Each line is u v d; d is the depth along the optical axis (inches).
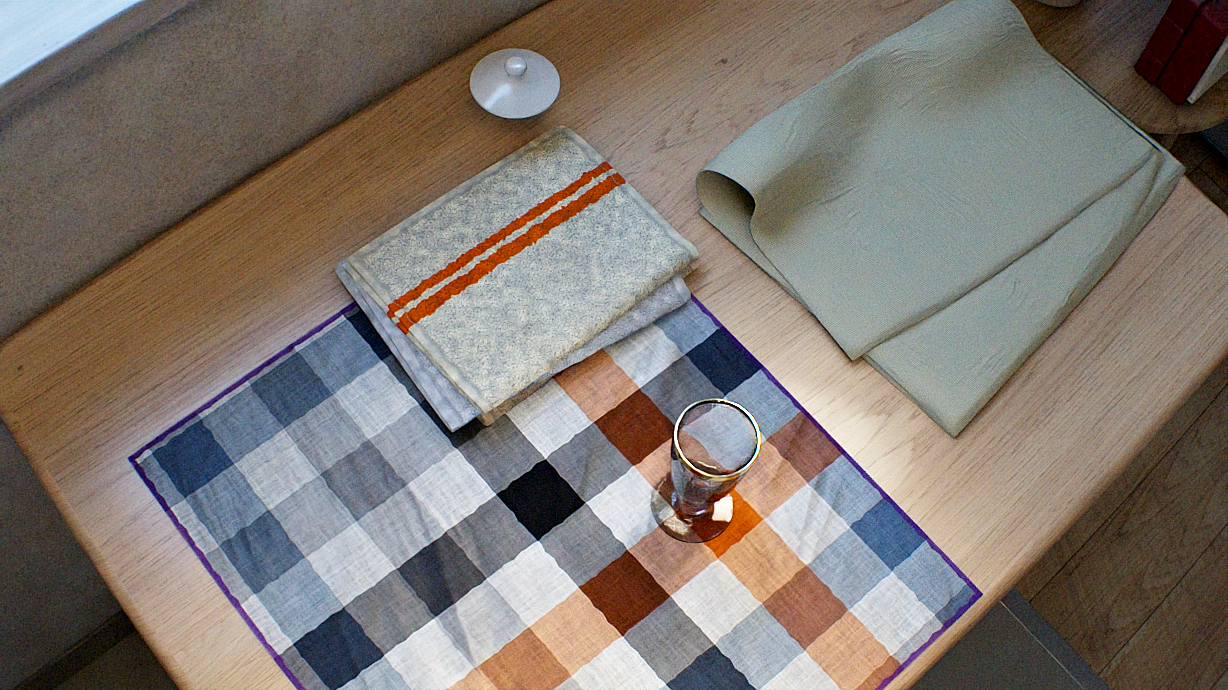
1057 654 70.59
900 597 40.35
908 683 39.19
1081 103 50.69
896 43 48.77
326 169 46.09
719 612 39.65
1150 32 67.50
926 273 45.97
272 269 43.96
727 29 50.91
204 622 37.94
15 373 41.16
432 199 45.86
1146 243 47.99
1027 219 47.57
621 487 41.31
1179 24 61.44
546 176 45.55
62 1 34.88
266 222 44.82
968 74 49.50
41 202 39.36
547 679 38.18
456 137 47.22
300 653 37.79
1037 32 66.34
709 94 49.22
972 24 49.60
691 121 48.52
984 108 49.86
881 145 48.49
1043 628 71.30
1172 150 89.47
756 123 46.41
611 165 47.22
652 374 43.33
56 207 40.08
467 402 41.50
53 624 59.92
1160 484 76.39
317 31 43.37
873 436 43.01
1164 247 48.00
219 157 44.57
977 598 40.53
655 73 49.47
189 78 40.44
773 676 38.81
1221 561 74.20
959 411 43.49
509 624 38.88
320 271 44.09
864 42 51.32
